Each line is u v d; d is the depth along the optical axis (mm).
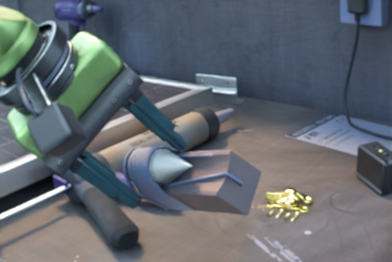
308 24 970
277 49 1039
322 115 937
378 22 828
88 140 362
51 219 629
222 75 1164
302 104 1042
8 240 581
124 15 1324
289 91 1053
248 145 823
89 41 348
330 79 978
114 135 778
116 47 1388
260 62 1080
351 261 499
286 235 560
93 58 340
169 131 408
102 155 679
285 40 1019
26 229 606
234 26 1094
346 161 735
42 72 314
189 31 1187
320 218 588
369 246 521
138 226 603
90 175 384
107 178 394
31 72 310
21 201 681
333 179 683
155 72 1313
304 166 731
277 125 903
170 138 412
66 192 650
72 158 360
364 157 649
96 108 356
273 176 708
